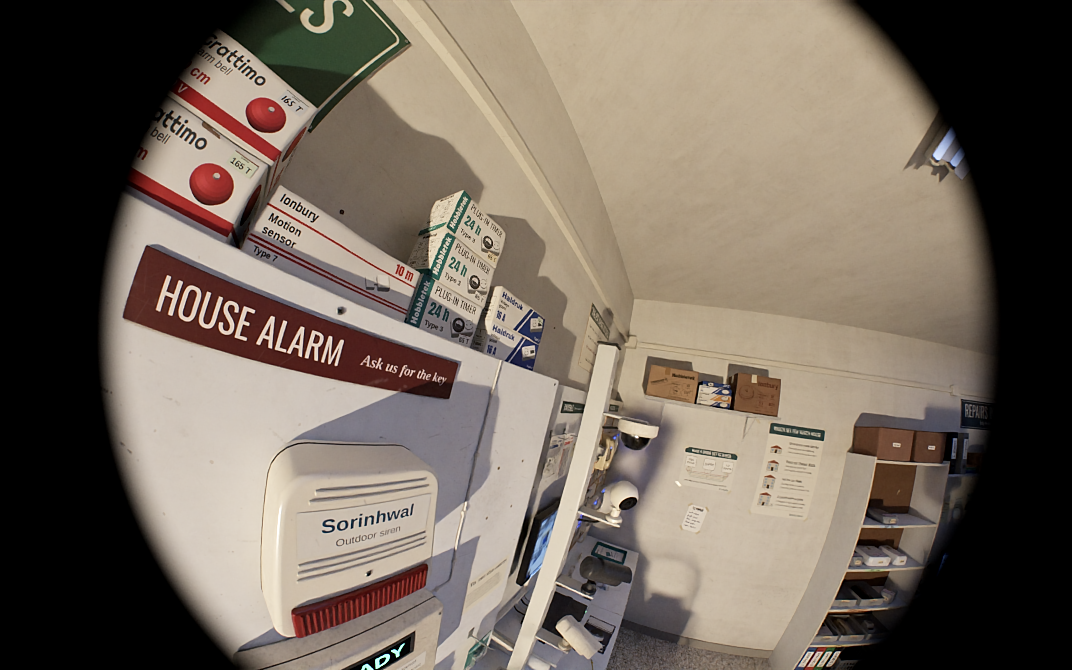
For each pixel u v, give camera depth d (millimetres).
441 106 326
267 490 96
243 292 94
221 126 52
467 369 307
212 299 76
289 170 171
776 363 1483
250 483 94
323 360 152
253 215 127
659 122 655
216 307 79
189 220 55
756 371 1563
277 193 108
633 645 1094
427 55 261
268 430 113
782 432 1347
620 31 396
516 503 456
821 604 601
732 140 605
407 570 163
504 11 349
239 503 83
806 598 756
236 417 92
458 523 308
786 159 559
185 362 62
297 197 123
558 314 852
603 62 503
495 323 379
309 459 117
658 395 1600
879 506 735
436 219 298
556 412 870
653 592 1347
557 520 546
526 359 464
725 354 1689
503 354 404
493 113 408
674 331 1943
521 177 567
